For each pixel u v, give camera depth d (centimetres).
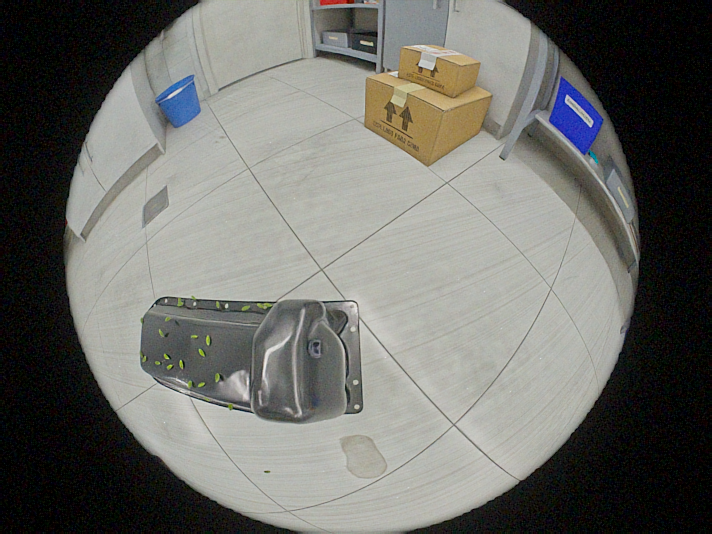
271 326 27.6
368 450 31.4
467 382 37.3
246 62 112.1
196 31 59.2
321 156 68.7
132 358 35.8
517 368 37.2
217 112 93.7
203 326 35.8
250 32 91.9
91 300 41.4
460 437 31.1
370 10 99.1
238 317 41.9
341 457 30.6
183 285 47.8
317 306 29.7
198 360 32.6
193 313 41.7
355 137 73.8
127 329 39.8
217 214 58.4
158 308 41.6
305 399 23.7
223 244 53.6
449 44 60.5
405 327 43.8
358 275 49.5
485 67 56.8
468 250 52.1
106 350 33.7
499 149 74.2
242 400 28.9
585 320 39.4
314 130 76.6
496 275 48.6
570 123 46.7
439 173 65.0
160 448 21.7
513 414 31.5
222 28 74.6
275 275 49.5
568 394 29.2
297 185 62.6
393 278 49.0
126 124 48.4
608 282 43.8
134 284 47.1
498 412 32.7
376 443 32.2
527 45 32.4
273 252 52.3
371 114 69.7
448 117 51.8
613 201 39.1
